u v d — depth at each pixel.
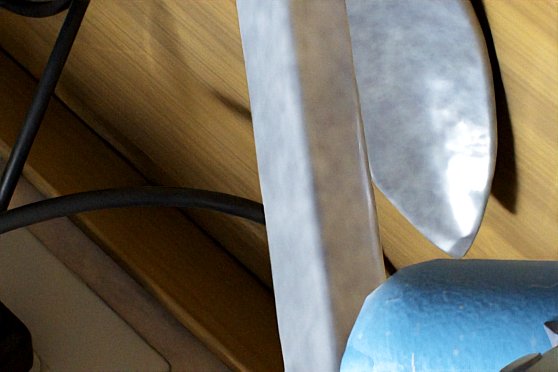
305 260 0.275
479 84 0.409
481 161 0.420
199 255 0.593
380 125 0.420
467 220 0.428
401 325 0.106
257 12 0.297
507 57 0.405
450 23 0.399
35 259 0.594
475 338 0.104
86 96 0.606
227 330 0.578
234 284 0.588
